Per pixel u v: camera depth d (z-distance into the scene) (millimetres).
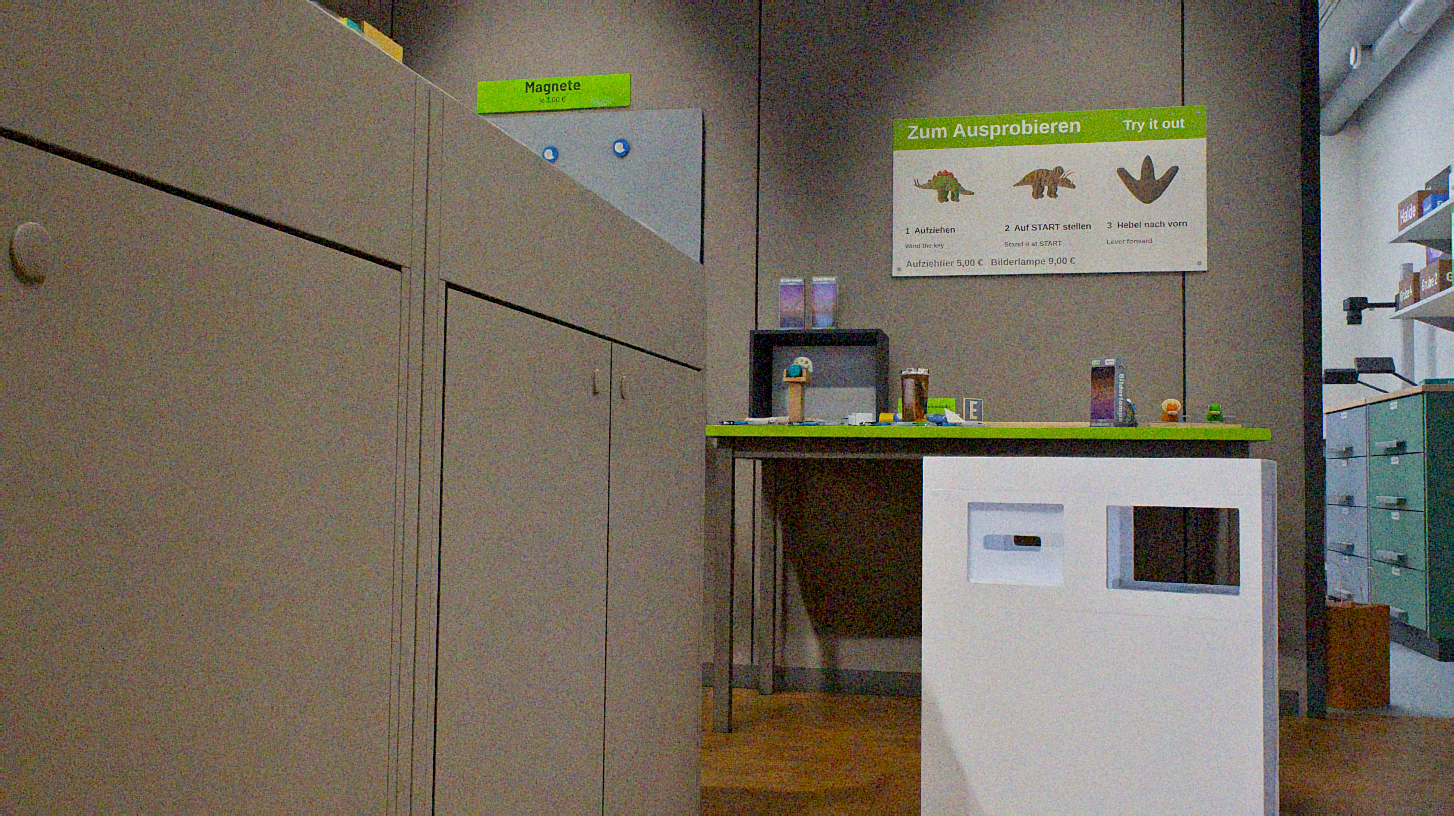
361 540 865
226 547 717
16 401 566
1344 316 8050
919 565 3804
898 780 2738
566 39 4137
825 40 3952
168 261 667
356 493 859
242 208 734
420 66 4244
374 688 883
